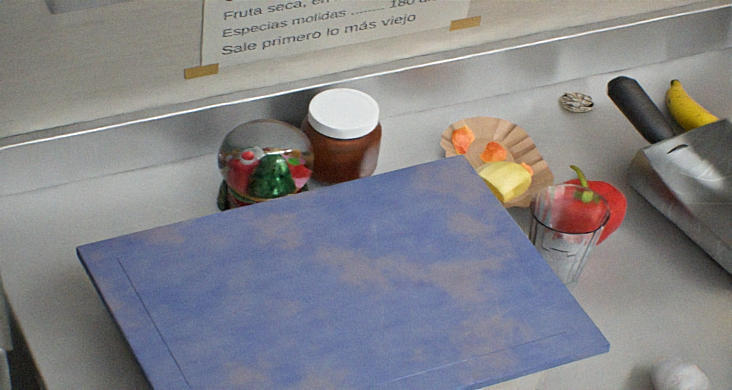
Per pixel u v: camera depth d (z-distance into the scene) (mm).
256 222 1812
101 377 1794
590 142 2088
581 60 2137
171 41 1885
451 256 1795
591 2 2087
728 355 1871
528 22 2075
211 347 1690
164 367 1671
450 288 1764
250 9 1884
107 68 1884
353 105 1952
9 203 1955
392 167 2036
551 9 2071
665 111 2136
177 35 1881
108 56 1869
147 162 2001
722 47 2220
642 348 1870
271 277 1758
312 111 1940
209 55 1921
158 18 1849
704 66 2200
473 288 1766
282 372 1675
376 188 1858
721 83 2179
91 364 1805
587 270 1943
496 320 1739
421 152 2057
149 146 1980
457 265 1787
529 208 2005
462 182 1873
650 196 1979
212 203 1976
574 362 1850
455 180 1874
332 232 1807
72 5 1435
